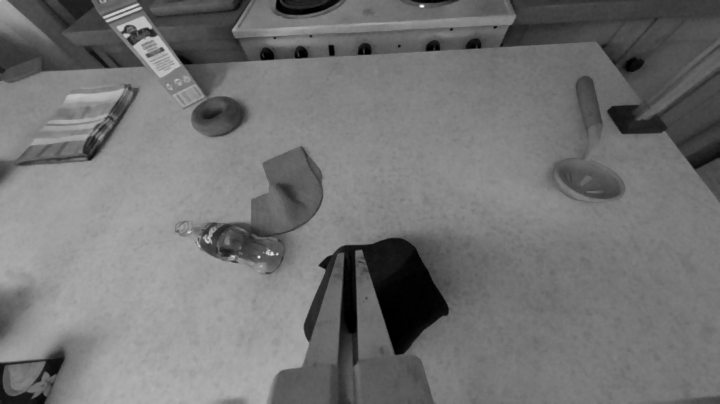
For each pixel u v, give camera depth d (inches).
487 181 14.63
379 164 15.99
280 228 14.17
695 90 29.24
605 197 12.67
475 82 19.06
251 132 18.60
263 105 20.05
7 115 22.64
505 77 19.02
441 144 16.34
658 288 11.11
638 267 11.60
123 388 11.09
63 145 18.71
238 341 11.60
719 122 32.78
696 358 9.80
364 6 25.64
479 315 11.22
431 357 10.60
